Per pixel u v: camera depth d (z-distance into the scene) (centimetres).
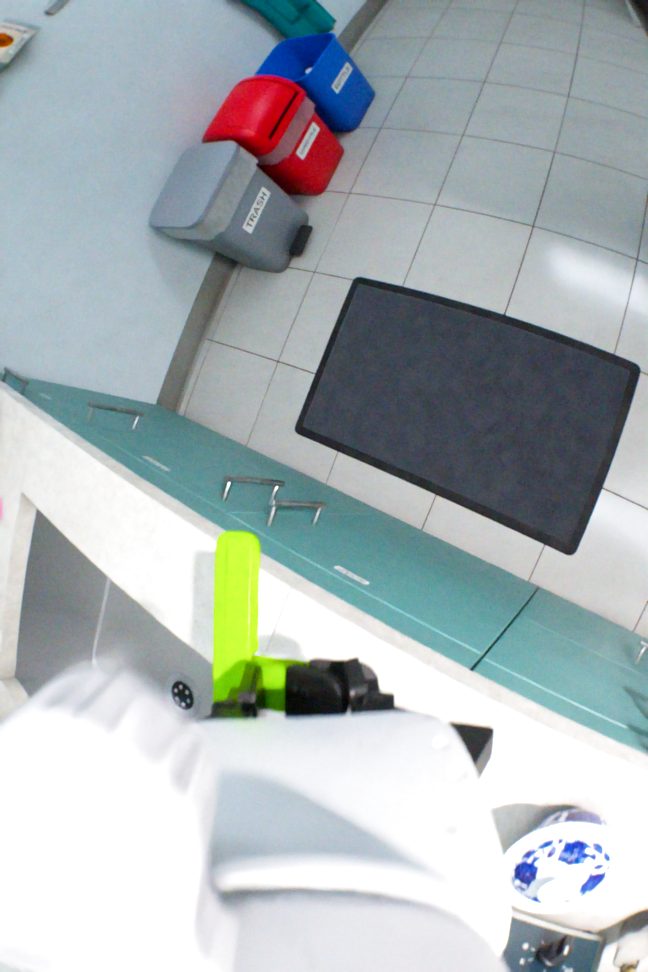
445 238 131.4
